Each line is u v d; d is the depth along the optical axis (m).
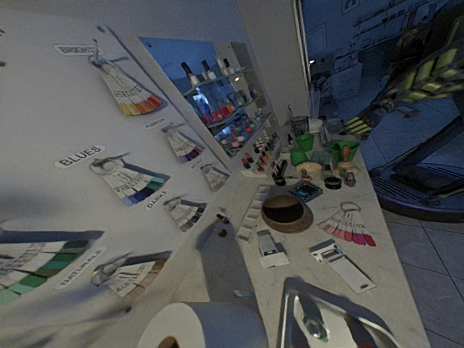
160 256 0.345
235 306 0.258
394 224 0.873
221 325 0.186
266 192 0.564
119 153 0.288
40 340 0.212
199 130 0.494
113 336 0.280
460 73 0.187
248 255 0.389
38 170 0.207
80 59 0.249
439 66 0.196
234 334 0.192
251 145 0.816
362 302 0.243
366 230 0.318
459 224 0.759
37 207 0.205
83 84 0.250
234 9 0.736
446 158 1.084
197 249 0.461
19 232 0.192
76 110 0.242
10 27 0.195
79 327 0.244
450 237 0.733
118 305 0.274
